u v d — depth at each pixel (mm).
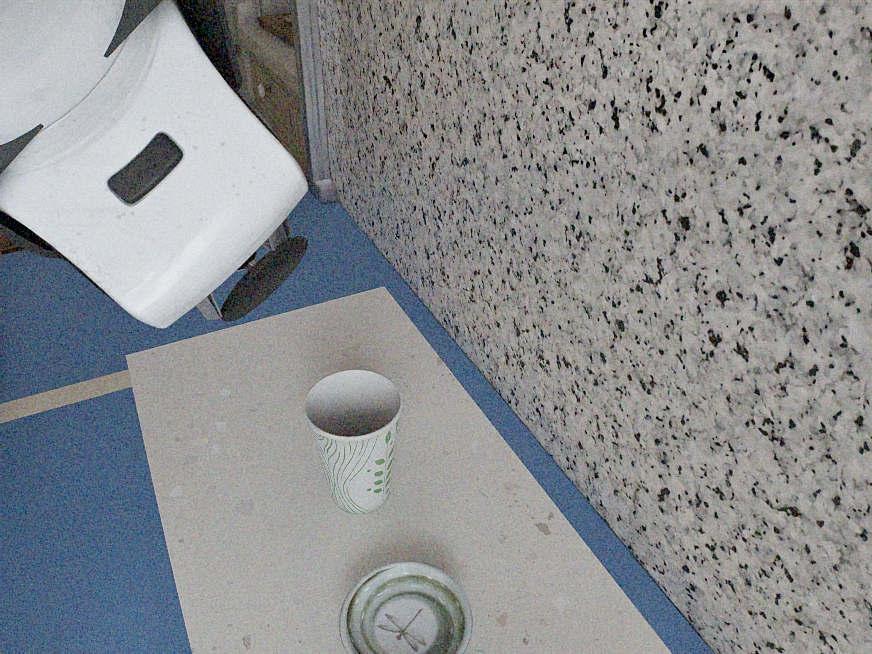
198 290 187
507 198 580
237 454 628
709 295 398
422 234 773
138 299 180
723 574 452
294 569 533
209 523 566
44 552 540
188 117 180
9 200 171
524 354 629
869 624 350
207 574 528
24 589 512
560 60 464
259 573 530
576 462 594
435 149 682
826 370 337
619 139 432
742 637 450
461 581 528
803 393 354
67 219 174
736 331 386
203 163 181
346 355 745
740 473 413
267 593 516
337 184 1021
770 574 411
